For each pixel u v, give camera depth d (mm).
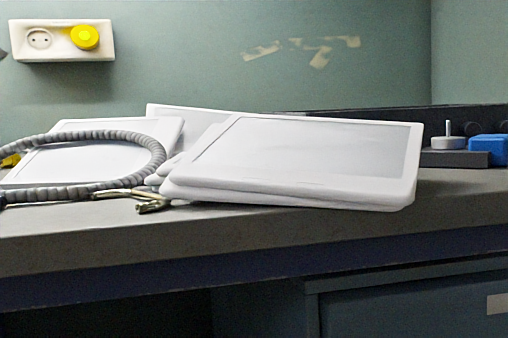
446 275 468
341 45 1040
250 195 346
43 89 920
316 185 336
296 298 461
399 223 357
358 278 447
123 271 351
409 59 1081
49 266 305
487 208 373
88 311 998
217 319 916
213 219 325
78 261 309
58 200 401
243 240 332
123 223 317
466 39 980
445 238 408
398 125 431
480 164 488
